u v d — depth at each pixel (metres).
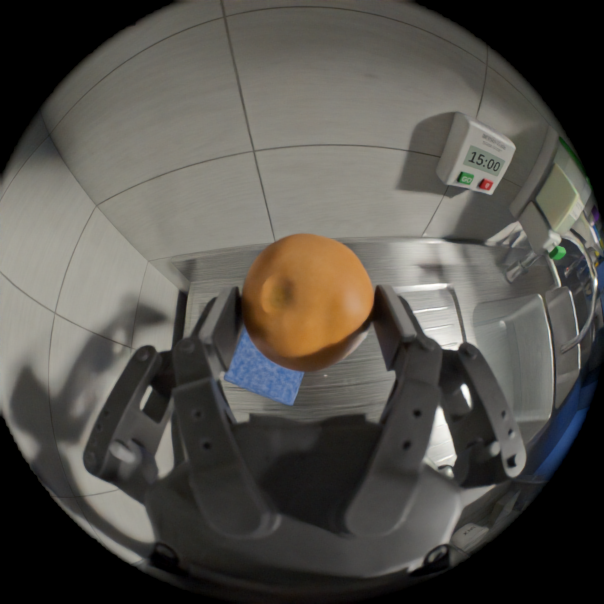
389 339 0.085
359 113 0.184
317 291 0.085
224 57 0.108
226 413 0.058
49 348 0.146
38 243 0.127
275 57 0.118
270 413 0.388
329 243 0.094
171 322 0.520
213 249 0.421
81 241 0.225
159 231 0.350
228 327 0.093
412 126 0.187
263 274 0.095
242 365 0.419
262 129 0.206
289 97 0.168
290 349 0.088
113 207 0.267
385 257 0.450
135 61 0.066
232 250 0.418
